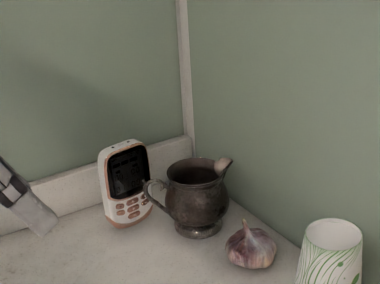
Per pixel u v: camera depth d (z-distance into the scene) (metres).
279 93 0.578
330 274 0.456
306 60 0.525
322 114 0.527
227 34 0.632
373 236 0.508
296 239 0.626
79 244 0.659
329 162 0.538
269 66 0.580
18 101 0.641
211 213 0.633
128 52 0.698
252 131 0.645
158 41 0.715
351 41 0.464
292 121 0.572
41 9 0.614
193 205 0.628
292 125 0.574
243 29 0.601
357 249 0.453
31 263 0.626
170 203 0.644
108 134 0.727
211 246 0.643
